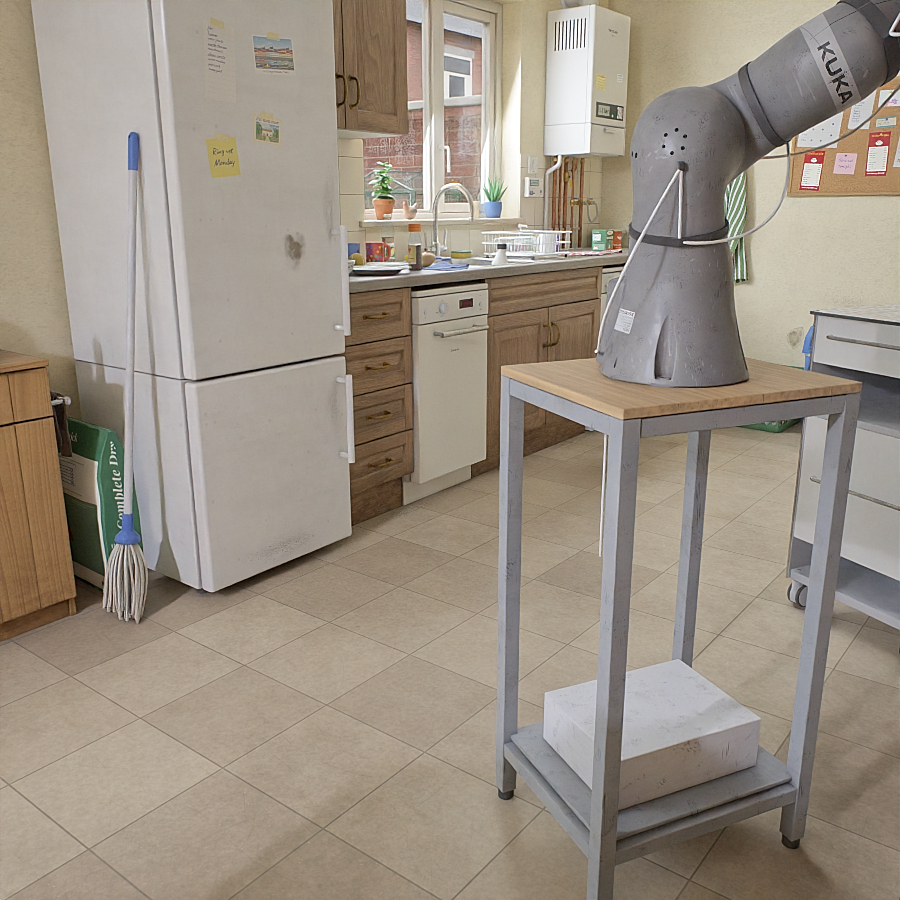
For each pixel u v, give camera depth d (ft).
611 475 4.060
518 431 5.023
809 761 5.098
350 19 10.076
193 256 7.648
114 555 8.123
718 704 5.306
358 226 12.163
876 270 14.607
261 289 8.305
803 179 14.952
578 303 13.634
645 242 4.354
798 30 3.996
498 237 14.847
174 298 7.806
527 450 13.553
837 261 14.951
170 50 7.150
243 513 8.587
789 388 4.353
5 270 8.488
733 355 4.450
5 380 7.353
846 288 14.956
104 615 8.289
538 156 15.399
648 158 4.185
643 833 4.758
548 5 14.926
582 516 10.920
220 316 7.981
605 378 4.613
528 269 12.236
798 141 14.871
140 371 8.371
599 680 4.369
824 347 7.692
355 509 10.593
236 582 8.676
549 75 15.129
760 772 5.193
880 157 14.159
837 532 4.704
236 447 8.381
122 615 8.176
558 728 5.320
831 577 4.775
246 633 7.935
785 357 15.843
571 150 15.179
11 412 7.438
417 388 10.742
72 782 5.882
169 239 7.667
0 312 8.516
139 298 8.110
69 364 9.165
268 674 7.238
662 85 16.154
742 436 14.707
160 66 7.201
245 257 8.095
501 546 5.249
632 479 4.036
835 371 7.982
